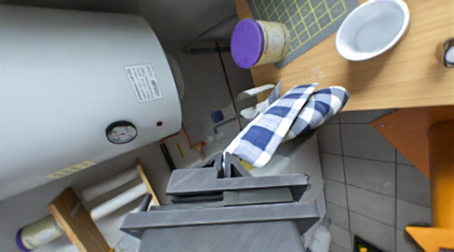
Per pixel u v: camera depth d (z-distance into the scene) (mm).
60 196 620
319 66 364
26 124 313
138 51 424
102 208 690
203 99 1152
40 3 480
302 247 64
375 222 1213
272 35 340
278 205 74
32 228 572
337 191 1376
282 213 71
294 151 1056
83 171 749
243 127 1422
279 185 82
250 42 341
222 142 1275
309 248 1660
